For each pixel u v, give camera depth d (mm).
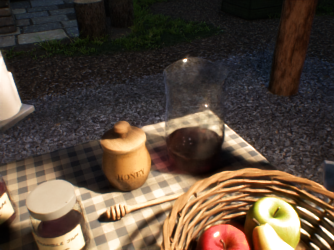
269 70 2862
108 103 2416
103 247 459
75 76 2868
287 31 2190
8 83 735
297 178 451
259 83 2641
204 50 3368
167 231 379
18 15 5036
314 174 1665
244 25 4161
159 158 632
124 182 530
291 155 1824
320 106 2282
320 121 2111
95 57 3285
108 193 552
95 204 531
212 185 562
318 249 446
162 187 561
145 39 3762
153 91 2568
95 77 2839
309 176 1651
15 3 5898
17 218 510
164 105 2356
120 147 503
